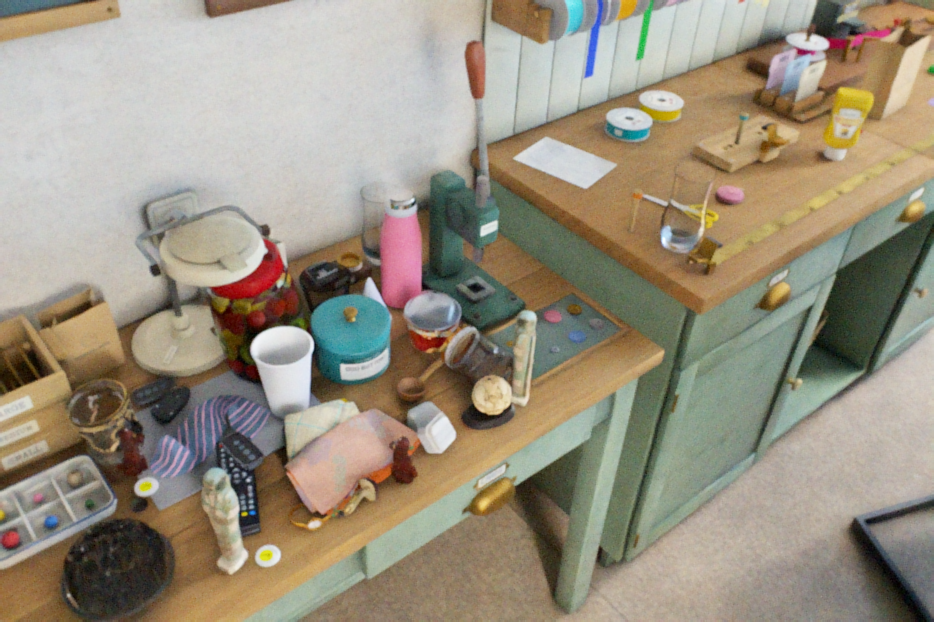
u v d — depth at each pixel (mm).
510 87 1762
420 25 1545
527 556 2076
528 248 1778
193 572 1103
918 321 2542
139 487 1193
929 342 2765
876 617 1987
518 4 1554
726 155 1770
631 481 1804
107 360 1369
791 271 1664
